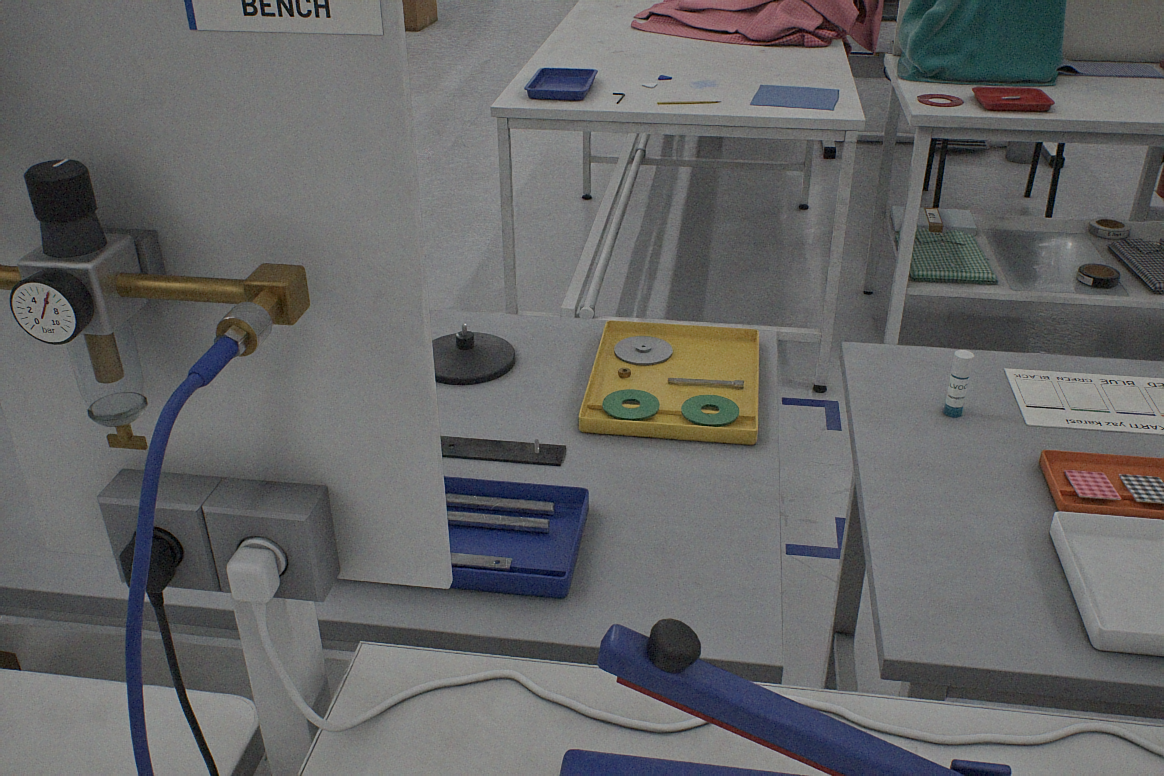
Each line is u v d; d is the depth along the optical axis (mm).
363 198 670
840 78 3035
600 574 1178
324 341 728
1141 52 3168
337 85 636
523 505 1262
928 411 1478
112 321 667
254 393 759
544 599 1143
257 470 794
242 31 628
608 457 1381
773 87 2944
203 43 635
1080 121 2658
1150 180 3489
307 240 691
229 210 689
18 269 652
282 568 781
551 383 1551
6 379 786
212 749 993
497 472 1352
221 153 669
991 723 900
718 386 1535
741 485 1325
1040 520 1260
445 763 866
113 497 780
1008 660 1061
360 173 662
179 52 640
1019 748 877
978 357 1615
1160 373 1569
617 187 3950
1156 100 2814
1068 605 1131
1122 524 1220
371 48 622
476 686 939
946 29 2954
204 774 968
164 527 782
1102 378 1553
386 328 716
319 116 648
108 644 1806
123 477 802
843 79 3025
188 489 788
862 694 929
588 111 2758
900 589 1154
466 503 1271
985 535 1236
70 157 686
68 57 652
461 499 1272
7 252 730
